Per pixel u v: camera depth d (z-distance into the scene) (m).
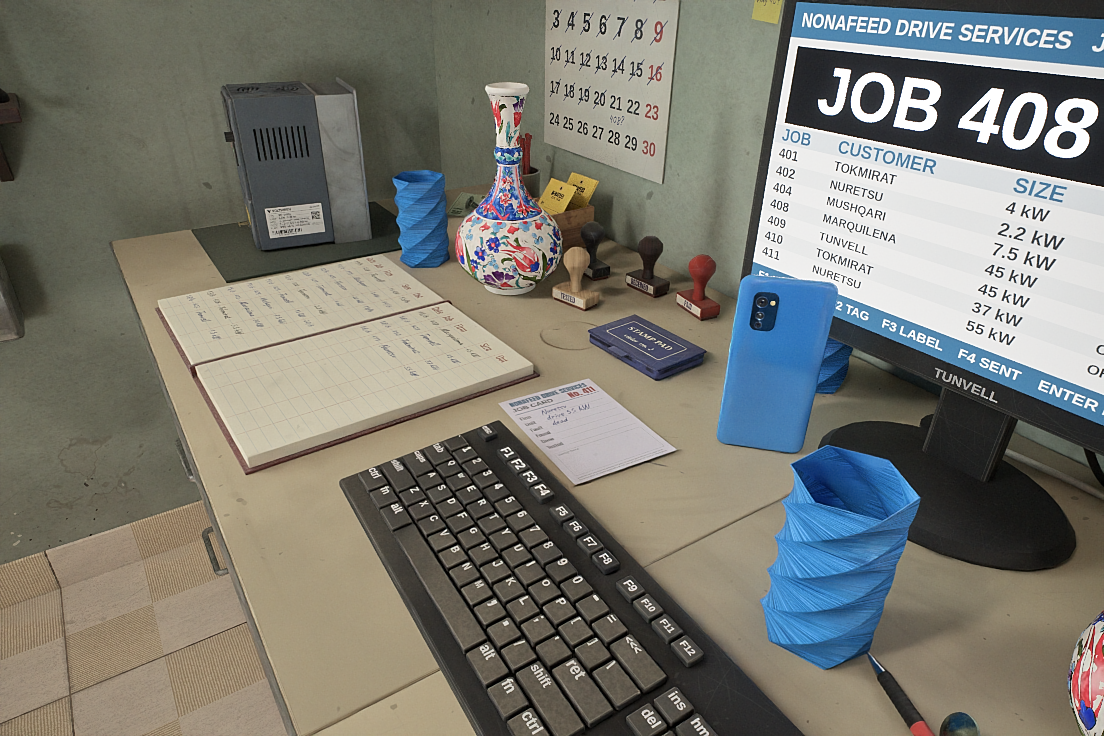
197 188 1.350
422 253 1.010
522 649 0.441
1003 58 0.468
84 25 1.163
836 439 0.647
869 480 0.451
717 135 0.902
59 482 1.442
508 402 0.716
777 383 0.616
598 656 0.435
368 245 1.085
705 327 0.868
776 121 0.615
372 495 0.568
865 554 0.407
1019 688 0.444
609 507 0.582
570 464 0.627
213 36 1.263
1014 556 0.527
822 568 0.420
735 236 0.921
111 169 1.265
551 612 0.464
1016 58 0.462
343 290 0.915
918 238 0.544
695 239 0.983
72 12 1.149
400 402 0.688
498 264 0.885
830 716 0.425
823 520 0.410
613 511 0.578
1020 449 0.659
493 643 0.453
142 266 1.012
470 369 0.744
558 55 1.128
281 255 1.045
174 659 1.378
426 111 1.525
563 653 0.438
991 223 0.501
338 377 0.727
